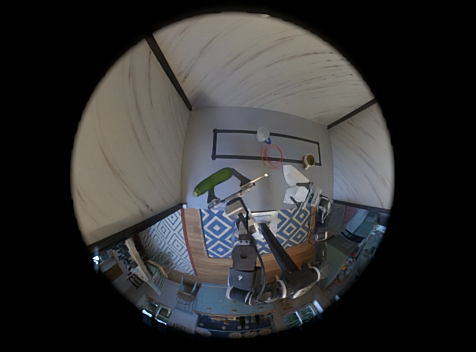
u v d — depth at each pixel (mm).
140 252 1312
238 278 154
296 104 556
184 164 684
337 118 483
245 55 241
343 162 542
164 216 429
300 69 238
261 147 689
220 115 699
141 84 166
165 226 1350
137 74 110
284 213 1360
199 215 1363
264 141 677
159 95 310
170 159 536
